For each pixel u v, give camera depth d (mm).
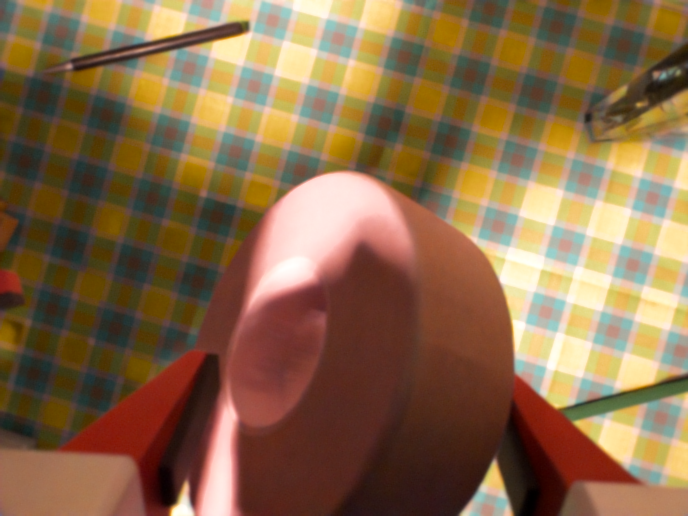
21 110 354
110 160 352
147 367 352
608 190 342
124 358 352
